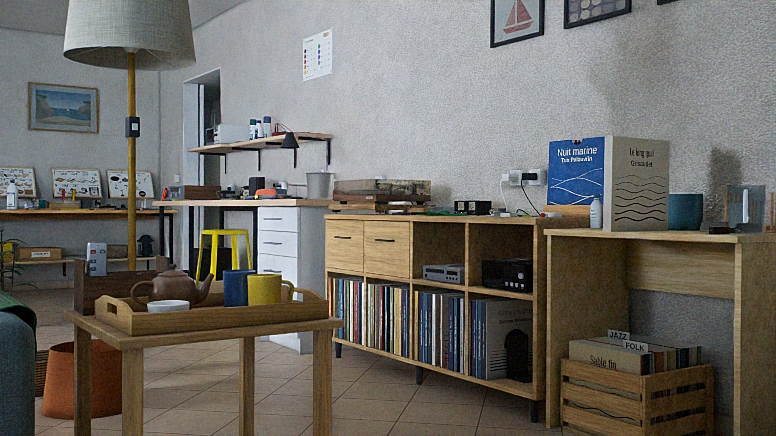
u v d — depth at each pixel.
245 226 6.279
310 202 4.213
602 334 2.982
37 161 7.448
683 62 2.889
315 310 1.793
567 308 2.870
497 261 3.060
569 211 3.195
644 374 2.573
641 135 3.046
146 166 8.034
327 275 4.144
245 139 5.953
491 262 3.086
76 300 1.927
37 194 7.452
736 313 2.217
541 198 3.500
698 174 2.839
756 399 2.257
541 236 2.843
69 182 7.527
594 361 2.719
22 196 7.212
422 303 3.434
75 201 7.647
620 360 2.625
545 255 2.856
